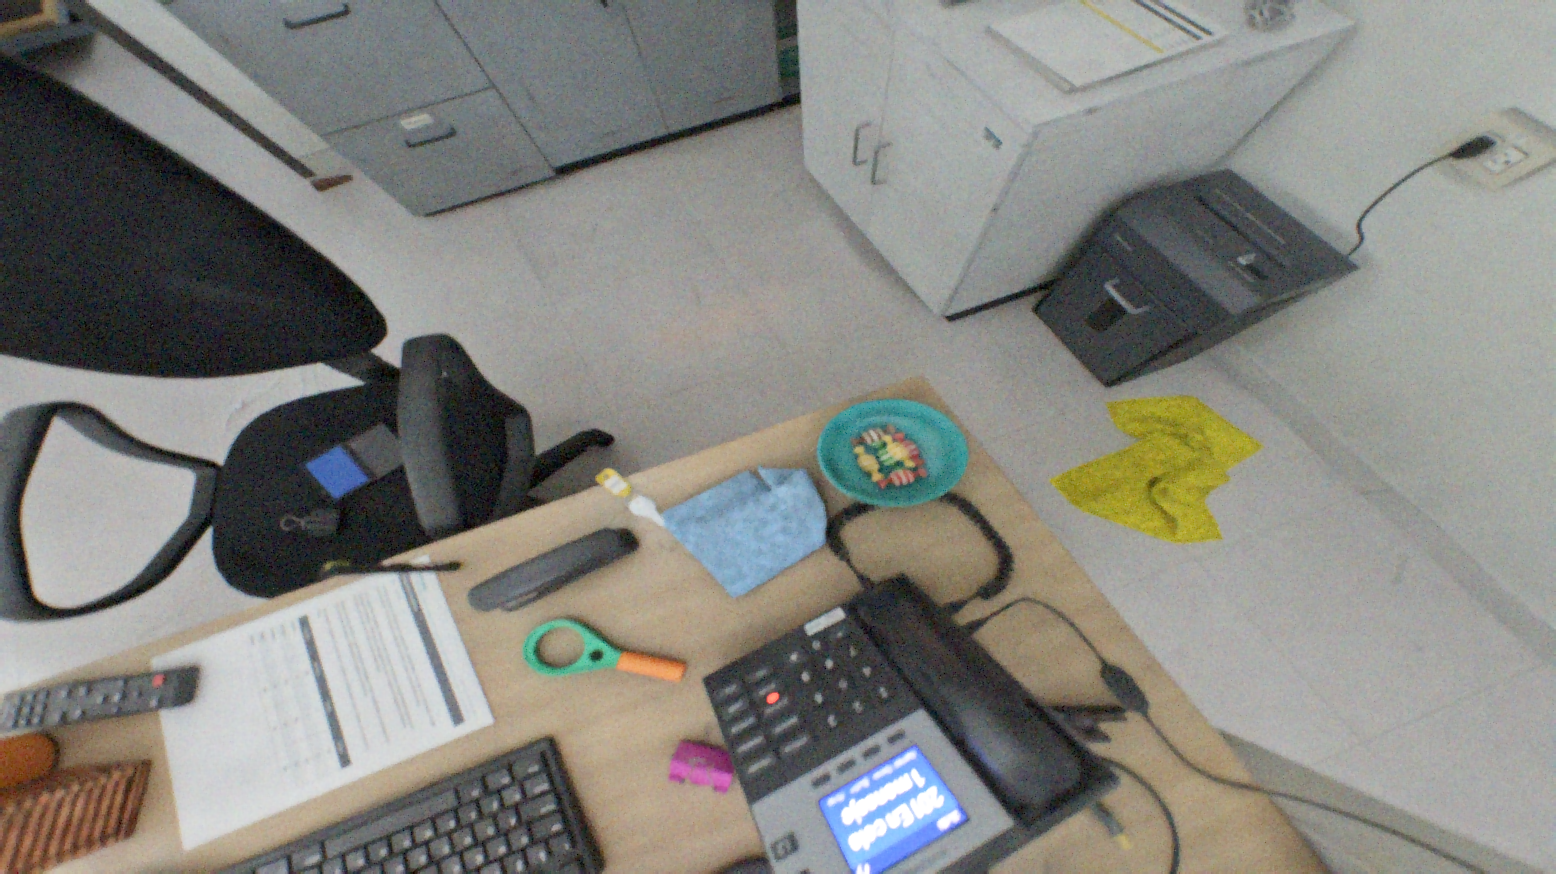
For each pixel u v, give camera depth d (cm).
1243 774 41.4
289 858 41.4
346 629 49.0
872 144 114.3
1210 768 41.6
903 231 124.0
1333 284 101.2
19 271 54.0
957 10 83.1
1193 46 75.1
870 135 113.0
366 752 45.1
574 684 46.3
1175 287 97.2
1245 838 39.9
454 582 50.2
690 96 153.5
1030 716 30.7
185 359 71.1
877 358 138.2
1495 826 96.0
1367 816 39.8
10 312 57.8
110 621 123.3
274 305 63.5
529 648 46.7
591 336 145.4
